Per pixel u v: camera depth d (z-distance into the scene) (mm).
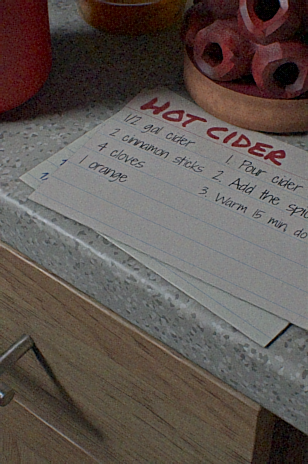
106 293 438
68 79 515
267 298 403
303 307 399
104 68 522
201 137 477
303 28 460
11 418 667
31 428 652
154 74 518
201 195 447
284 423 472
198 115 489
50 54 497
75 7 564
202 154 468
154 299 413
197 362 421
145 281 414
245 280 410
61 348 543
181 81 513
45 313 529
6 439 717
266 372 389
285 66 475
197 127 482
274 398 397
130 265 420
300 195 447
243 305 402
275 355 385
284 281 409
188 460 521
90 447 616
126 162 464
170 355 465
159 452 539
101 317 489
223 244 425
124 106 498
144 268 418
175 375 473
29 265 507
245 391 409
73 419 593
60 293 503
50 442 644
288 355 385
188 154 468
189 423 494
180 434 508
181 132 480
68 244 435
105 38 542
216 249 423
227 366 407
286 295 404
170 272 415
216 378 454
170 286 411
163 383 487
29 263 507
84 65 524
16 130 485
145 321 430
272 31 447
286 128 475
